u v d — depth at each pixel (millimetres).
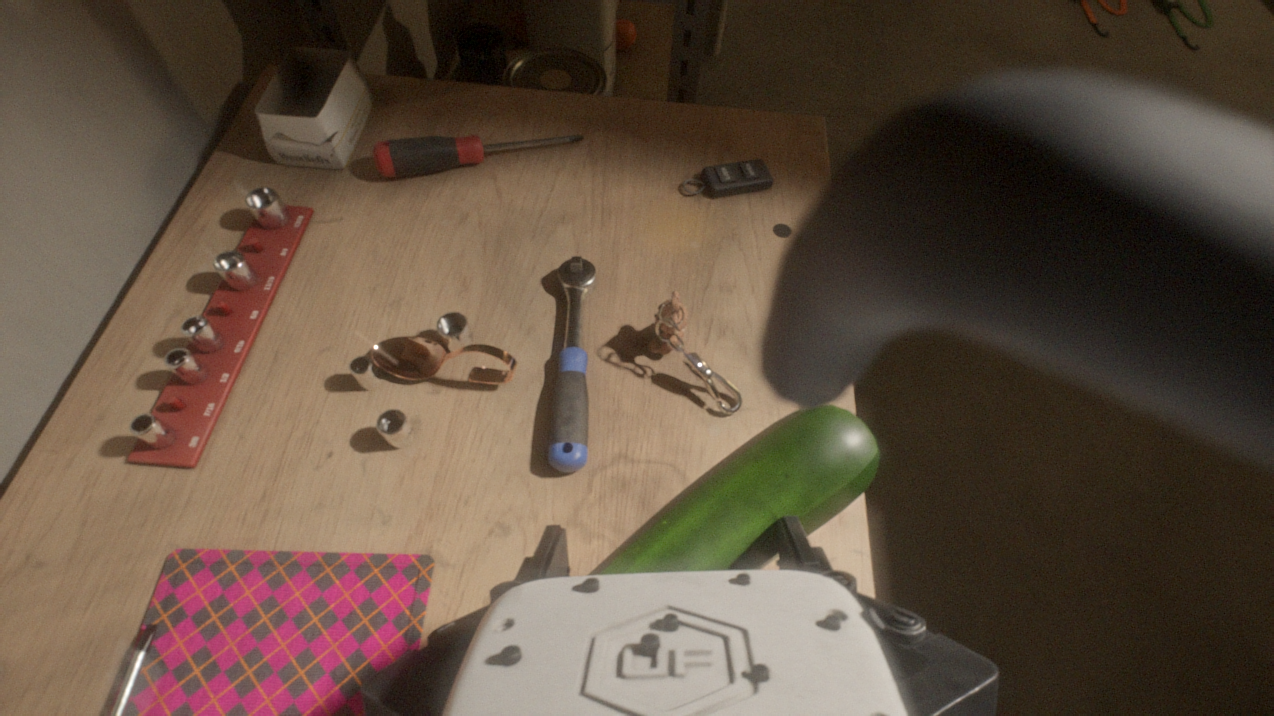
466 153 610
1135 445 1522
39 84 473
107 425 471
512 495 462
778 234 605
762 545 238
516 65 966
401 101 670
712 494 243
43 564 420
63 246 504
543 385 509
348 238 573
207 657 395
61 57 488
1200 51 2387
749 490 241
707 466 482
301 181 605
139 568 422
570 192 618
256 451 468
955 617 1297
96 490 447
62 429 468
